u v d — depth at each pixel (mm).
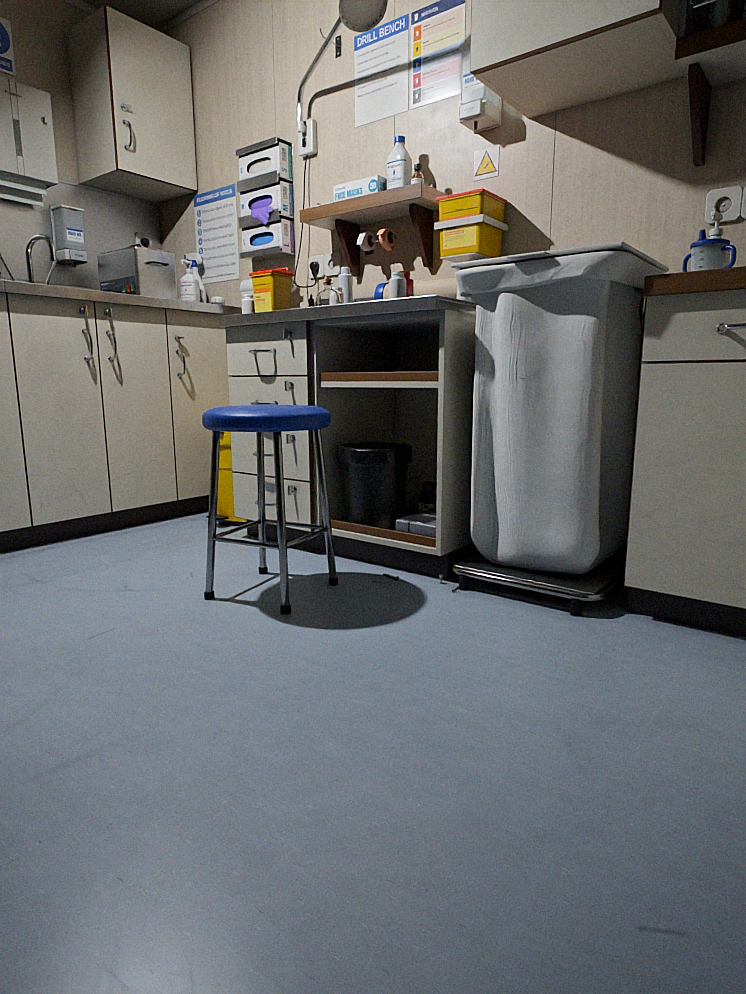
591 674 1262
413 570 1935
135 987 614
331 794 899
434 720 1093
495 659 1331
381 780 930
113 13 2478
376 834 819
